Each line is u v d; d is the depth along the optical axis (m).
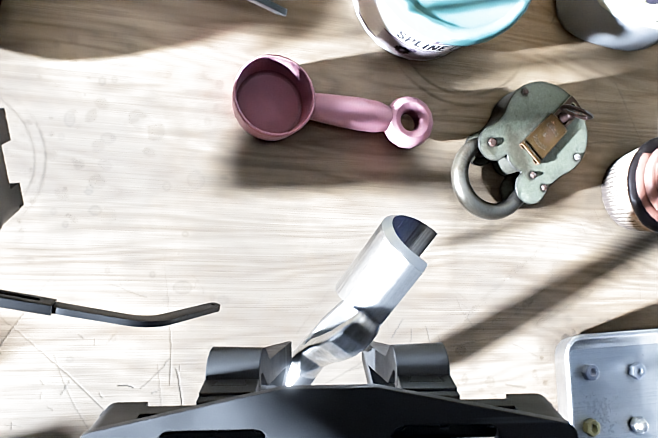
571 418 0.401
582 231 0.442
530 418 0.189
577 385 0.426
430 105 0.416
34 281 0.340
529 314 0.424
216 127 0.375
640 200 0.411
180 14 0.375
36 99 0.348
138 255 0.356
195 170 0.369
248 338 0.370
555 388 0.425
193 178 0.369
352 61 0.403
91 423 0.342
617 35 0.437
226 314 0.367
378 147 0.403
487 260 0.419
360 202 0.397
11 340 0.334
